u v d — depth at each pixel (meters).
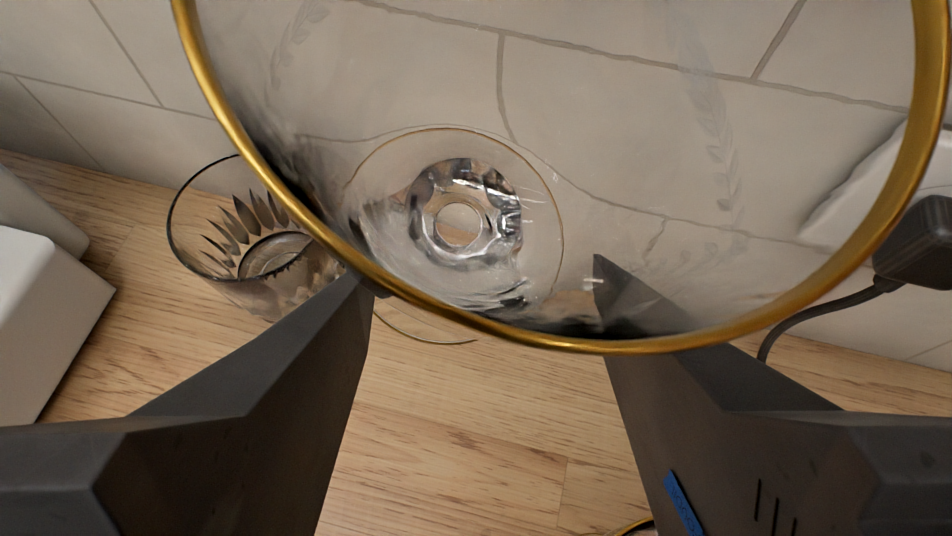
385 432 0.340
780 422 0.061
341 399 0.107
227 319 0.370
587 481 0.332
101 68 0.305
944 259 0.219
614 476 0.334
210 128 0.331
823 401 0.075
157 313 0.370
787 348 0.377
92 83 0.320
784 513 0.062
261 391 0.078
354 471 0.329
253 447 0.075
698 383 0.079
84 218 0.402
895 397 0.364
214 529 0.068
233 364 0.084
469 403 0.351
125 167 0.404
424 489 0.326
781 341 0.379
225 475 0.069
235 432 0.071
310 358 0.091
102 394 0.344
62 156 0.414
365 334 0.119
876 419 0.059
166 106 0.322
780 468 0.062
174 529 0.060
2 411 0.299
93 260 0.386
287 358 0.086
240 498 0.073
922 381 0.369
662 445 0.093
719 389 0.077
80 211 0.404
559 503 0.325
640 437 0.103
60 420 0.336
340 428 0.108
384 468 0.331
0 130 0.401
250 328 0.368
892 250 0.231
